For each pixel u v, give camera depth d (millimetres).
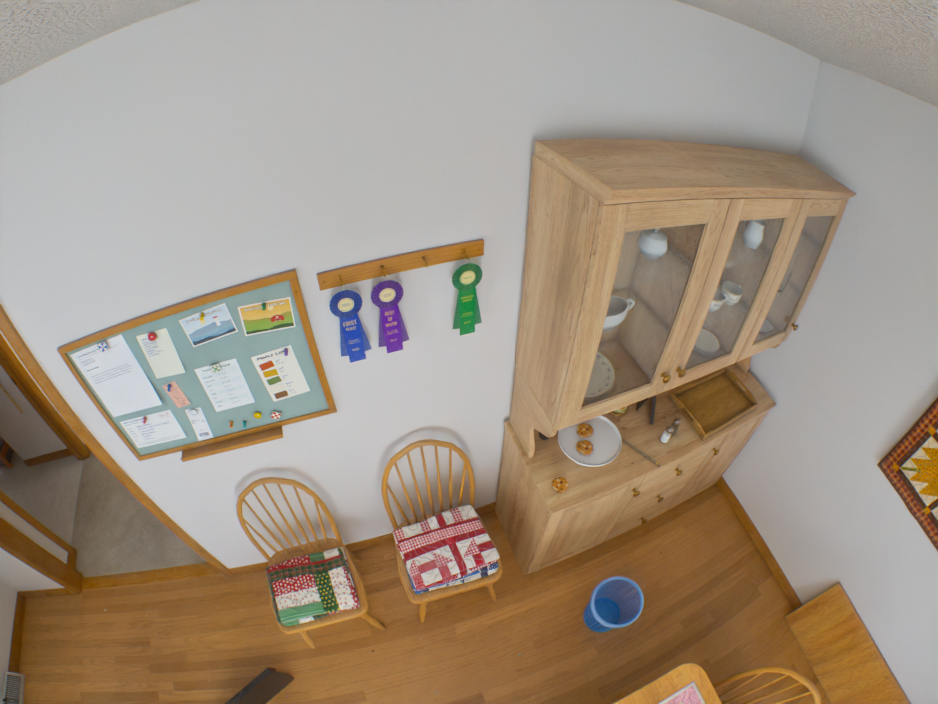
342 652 1823
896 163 900
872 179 1030
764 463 2008
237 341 1148
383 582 2116
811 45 737
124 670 1523
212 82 687
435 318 1356
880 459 1233
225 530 1766
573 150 964
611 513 1863
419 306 1305
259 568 2093
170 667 1610
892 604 1091
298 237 1025
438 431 1749
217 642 1775
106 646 1597
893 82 667
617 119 1062
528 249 1244
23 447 2291
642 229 924
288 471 1618
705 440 1703
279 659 1759
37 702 1204
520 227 1228
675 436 1729
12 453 2482
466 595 2066
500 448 1995
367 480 1826
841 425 1455
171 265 930
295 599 1553
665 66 966
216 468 1472
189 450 1336
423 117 921
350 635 1893
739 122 1165
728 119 1146
